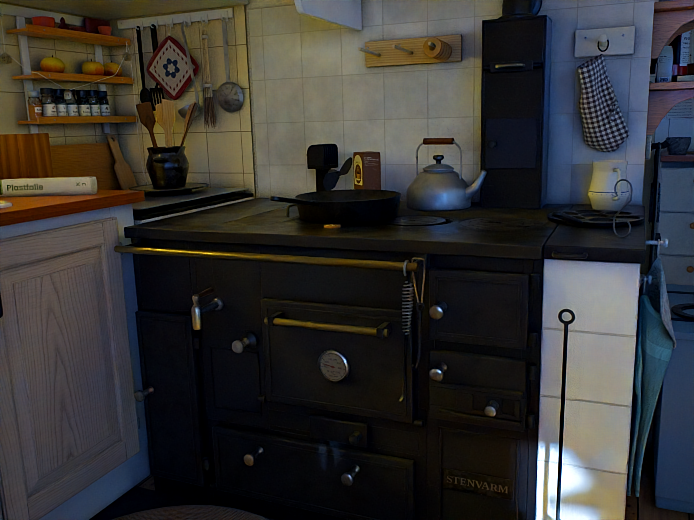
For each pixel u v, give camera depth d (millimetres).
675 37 2185
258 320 1743
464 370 1518
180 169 2292
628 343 1386
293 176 2402
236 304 1760
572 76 1970
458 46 2067
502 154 1953
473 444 1570
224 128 2477
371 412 1634
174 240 1800
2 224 1483
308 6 1839
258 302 1731
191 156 2560
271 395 1743
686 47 2264
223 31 2366
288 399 1724
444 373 1539
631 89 1914
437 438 1604
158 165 2264
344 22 2062
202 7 2381
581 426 1459
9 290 1544
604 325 1397
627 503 1880
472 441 1569
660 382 1587
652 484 1972
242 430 1823
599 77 1876
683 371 1748
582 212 1806
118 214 1877
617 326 1387
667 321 1543
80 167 2450
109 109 2515
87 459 1803
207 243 1759
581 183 2019
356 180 2140
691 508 1819
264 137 2418
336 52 2245
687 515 1816
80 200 1688
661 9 1879
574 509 1503
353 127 2274
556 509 1479
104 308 1830
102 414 1835
